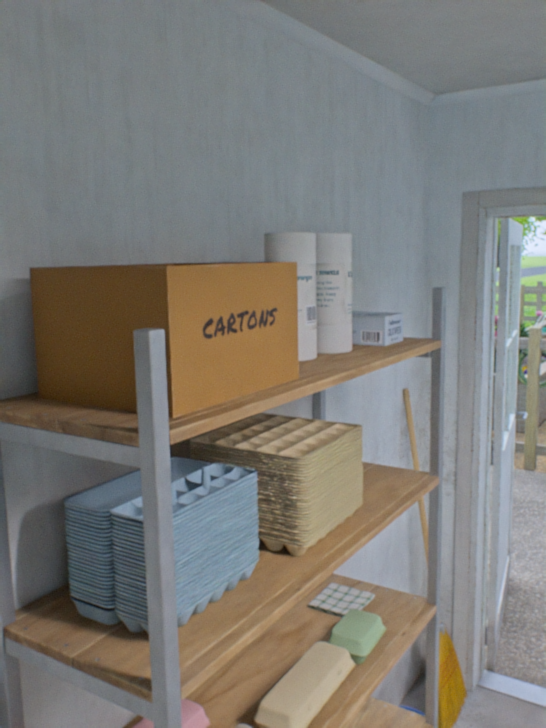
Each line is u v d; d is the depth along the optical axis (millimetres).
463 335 2771
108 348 1054
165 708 959
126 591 1105
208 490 1228
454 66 2268
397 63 2219
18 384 1188
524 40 2002
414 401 2805
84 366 1089
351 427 1600
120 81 1337
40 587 1258
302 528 1376
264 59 1742
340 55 2041
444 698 2716
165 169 1462
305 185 1956
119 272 1018
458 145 2686
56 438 1010
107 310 1043
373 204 2346
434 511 1908
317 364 1461
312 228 2006
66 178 1244
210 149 1585
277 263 1209
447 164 2719
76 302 1078
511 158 2587
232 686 1595
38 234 1201
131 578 1093
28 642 1122
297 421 1660
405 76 2385
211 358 1068
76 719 1356
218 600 1231
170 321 981
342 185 2146
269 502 1406
